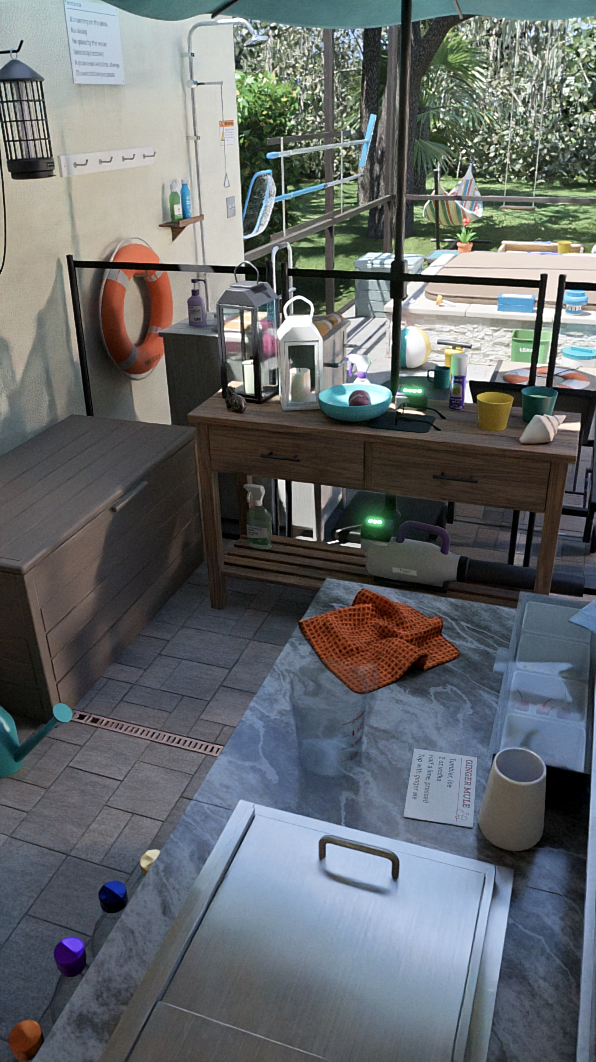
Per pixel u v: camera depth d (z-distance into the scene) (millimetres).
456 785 1063
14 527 2447
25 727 2530
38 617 2345
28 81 2592
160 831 2154
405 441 2510
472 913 882
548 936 865
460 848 974
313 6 3377
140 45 3550
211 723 2532
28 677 2453
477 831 996
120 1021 789
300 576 3006
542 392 2622
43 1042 811
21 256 3014
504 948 854
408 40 2771
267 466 2733
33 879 2021
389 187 8536
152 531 2948
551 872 939
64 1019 794
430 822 1011
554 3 3173
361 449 2586
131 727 2523
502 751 967
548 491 2442
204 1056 744
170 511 3063
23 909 1943
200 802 1048
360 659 1309
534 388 2623
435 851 967
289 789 1066
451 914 882
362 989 808
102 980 831
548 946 855
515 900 907
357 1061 744
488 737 1145
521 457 2407
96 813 2213
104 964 847
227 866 945
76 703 2622
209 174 4361
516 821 941
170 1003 798
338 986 811
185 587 3256
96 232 3449
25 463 2892
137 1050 750
